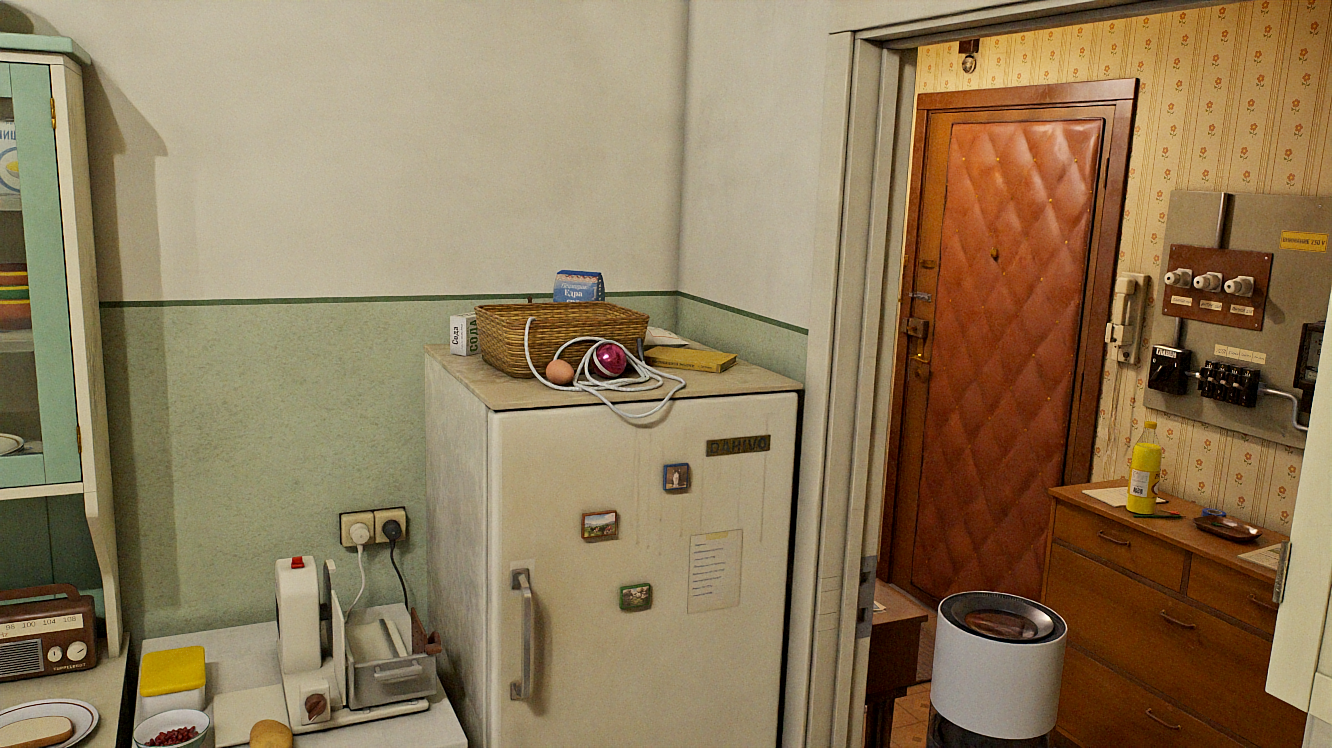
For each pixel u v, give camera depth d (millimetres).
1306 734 1043
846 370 1796
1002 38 3738
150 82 1838
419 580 2236
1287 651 714
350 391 2094
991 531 3903
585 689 1768
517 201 2165
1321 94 2695
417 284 2110
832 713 1937
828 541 1853
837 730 1934
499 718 1709
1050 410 3600
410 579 2227
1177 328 3085
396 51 2004
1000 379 3812
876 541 1900
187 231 1910
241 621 2091
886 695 2255
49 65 1545
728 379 1843
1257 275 2857
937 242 4124
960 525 4057
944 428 4119
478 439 1697
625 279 2304
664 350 2009
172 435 1967
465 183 2111
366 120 2006
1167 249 3123
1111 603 2985
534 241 2197
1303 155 2746
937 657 1983
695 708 1875
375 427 2130
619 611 1767
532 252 2200
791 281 1908
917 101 4172
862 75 1693
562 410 1651
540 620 1705
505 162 2138
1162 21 3122
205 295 1944
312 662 1849
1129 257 3276
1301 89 2743
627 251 2293
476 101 2088
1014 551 3787
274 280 1991
